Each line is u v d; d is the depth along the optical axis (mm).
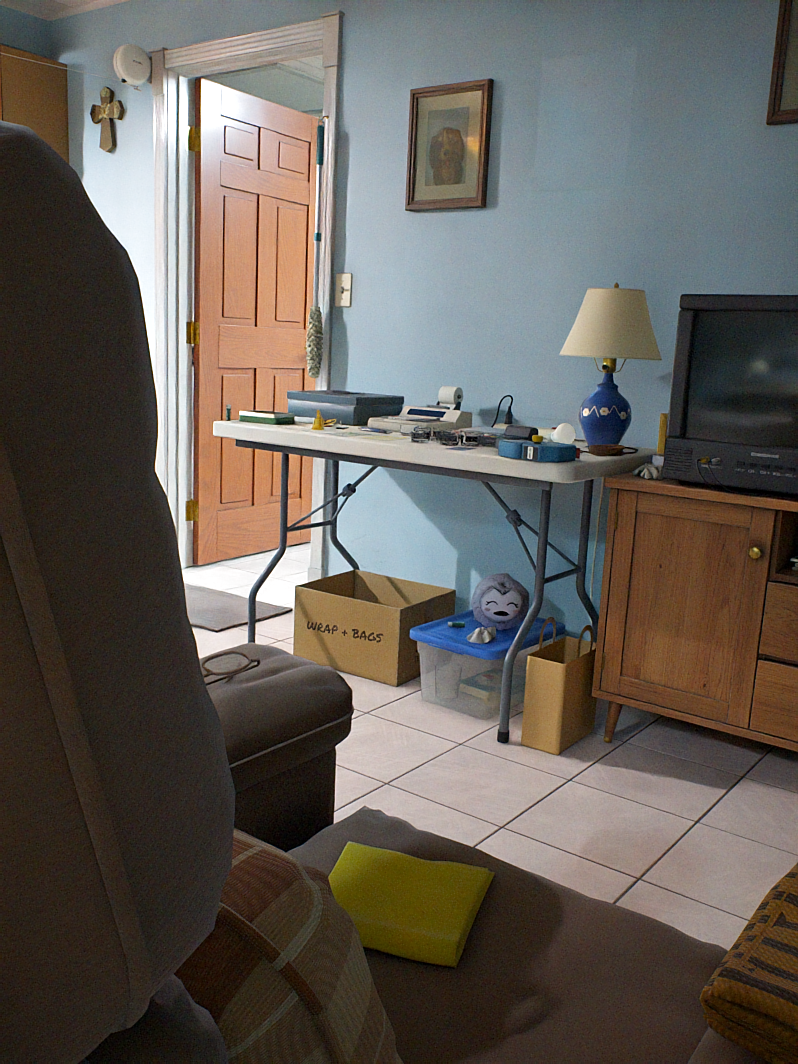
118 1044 252
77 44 4098
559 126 2866
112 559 211
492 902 939
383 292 3324
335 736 1109
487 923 908
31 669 191
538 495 3070
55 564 193
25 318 183
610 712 2548
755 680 2276
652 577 2400
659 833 2098
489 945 875
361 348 3412
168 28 3768
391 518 3432
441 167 3105
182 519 4199
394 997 810
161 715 231
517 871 992
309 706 1068
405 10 3127
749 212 2581
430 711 2733
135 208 4016
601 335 2558
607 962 850
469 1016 792
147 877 226
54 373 191
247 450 4426
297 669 1111
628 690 2472
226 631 3381
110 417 209
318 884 394
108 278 206
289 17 3410
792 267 2535
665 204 2711
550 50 2852
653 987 821
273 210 4330
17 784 195
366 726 2606
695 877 1928
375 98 3240
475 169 3034
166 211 3902
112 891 213
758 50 2515
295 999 362
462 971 841
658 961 856
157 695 229
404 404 3333
